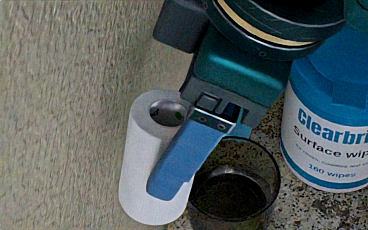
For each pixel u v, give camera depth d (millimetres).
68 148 483
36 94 416
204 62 351
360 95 656
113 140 567
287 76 350
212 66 351
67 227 520
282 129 797
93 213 567
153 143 466
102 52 496
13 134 401
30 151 428
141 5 547
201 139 403
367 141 711
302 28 322
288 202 796
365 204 782
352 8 259
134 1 530
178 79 706
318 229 776
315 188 800
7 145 398
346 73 668
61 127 463
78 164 508
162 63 640
